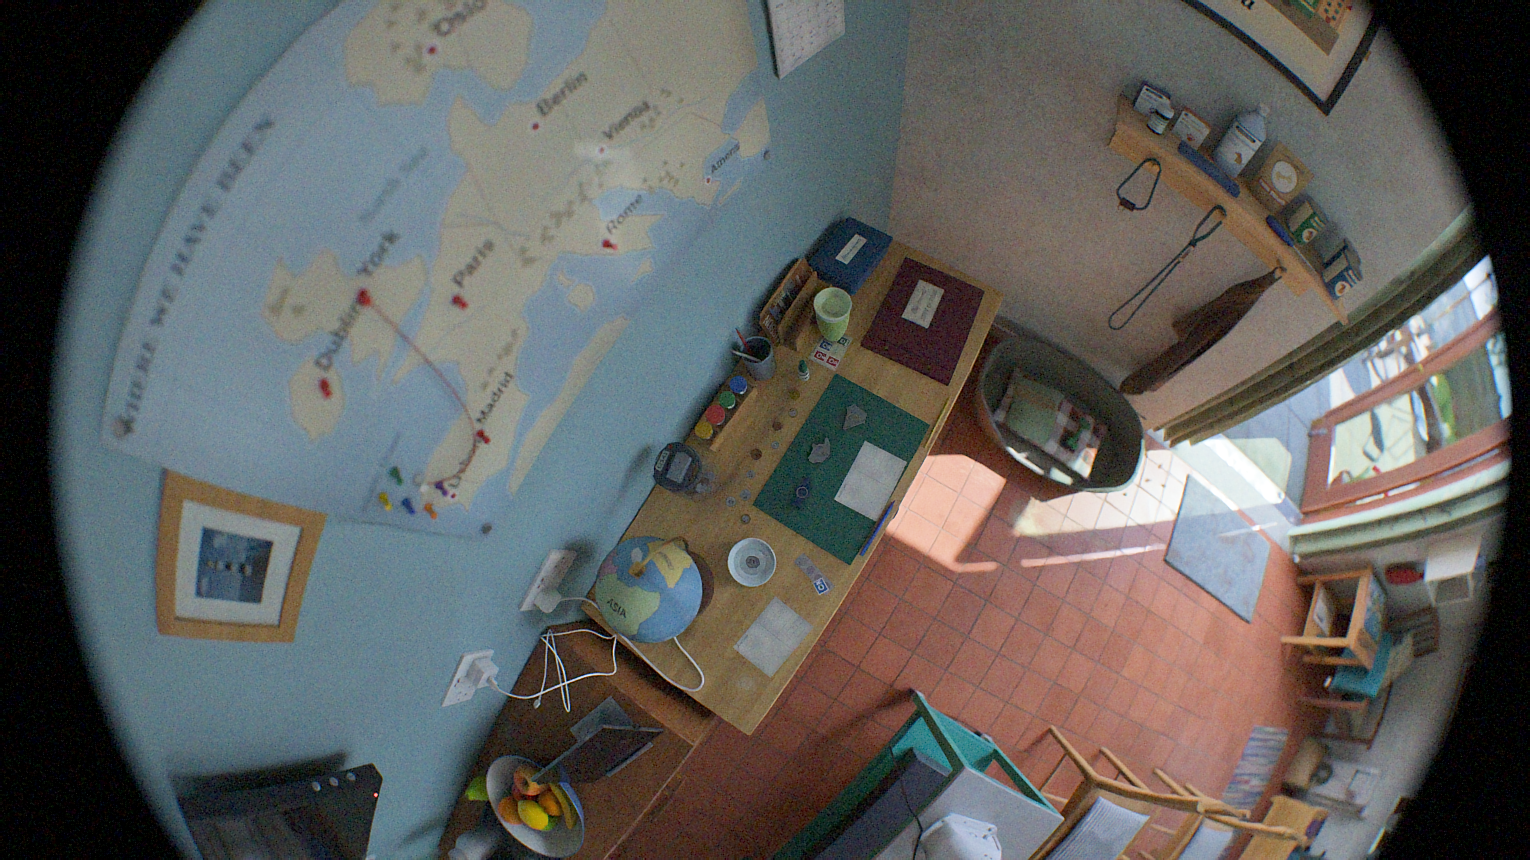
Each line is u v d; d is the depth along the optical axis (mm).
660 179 473
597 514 811
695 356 849
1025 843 646
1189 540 1383
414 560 422
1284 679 1009
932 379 970
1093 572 1440
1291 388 750
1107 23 457
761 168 639
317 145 133
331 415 245
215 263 97
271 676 211
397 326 278
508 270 362
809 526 910
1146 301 1050
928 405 955
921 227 1470
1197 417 1262
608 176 404
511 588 648
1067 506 1532
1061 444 1526
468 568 528
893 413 956
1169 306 991
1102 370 1467
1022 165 973
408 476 354
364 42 113
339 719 323
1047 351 1535
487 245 325
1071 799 883
